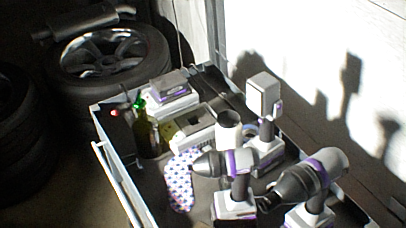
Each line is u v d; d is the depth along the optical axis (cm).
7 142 208.0
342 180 152.5
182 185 126.2
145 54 248.4
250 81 109.7
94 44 259.3
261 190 123.1
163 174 130.0
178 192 124.5
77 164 247.1
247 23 168.4
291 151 132.7
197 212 119.5
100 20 246.5
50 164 237.2
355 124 133.6
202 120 136.5
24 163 220.5
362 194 145.2
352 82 127.2
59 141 251.3
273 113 115.3
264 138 122.1
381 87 117.6
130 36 256.7
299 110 159.3
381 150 127.8
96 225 216.9
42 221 221.3
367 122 128.3
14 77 228.2
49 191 234.8
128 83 219.3
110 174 135.0
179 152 132.4
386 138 123.8
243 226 113.2
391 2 103.9
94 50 250.9
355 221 113.9
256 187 124.0
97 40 259.5
